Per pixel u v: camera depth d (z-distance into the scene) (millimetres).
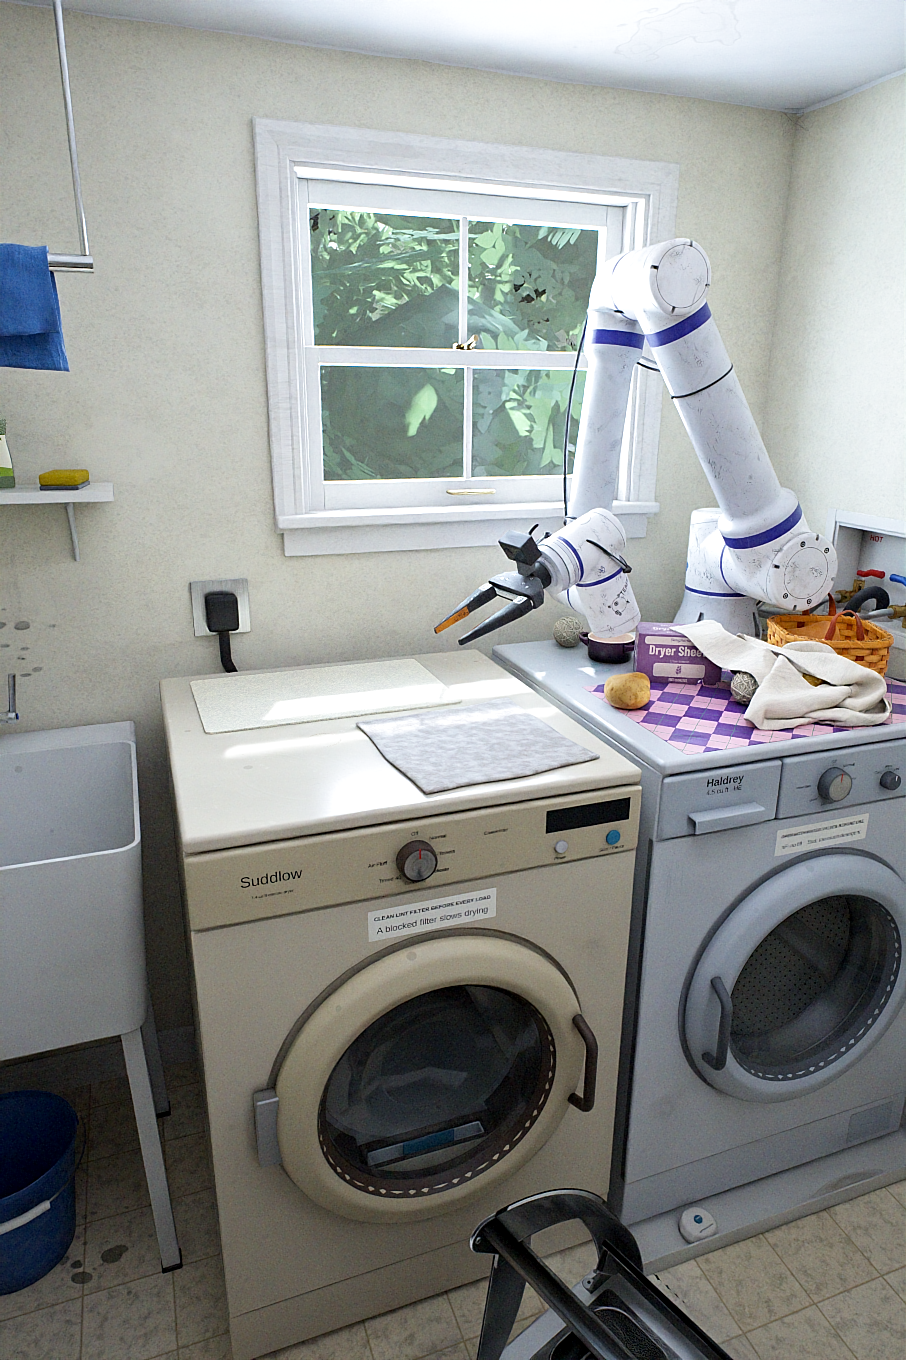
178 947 2032
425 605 1996
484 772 1331
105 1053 2035
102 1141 1886
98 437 1665
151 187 1577
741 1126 1709
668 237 1924
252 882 1184
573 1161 1573
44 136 1501
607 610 1675
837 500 1963
